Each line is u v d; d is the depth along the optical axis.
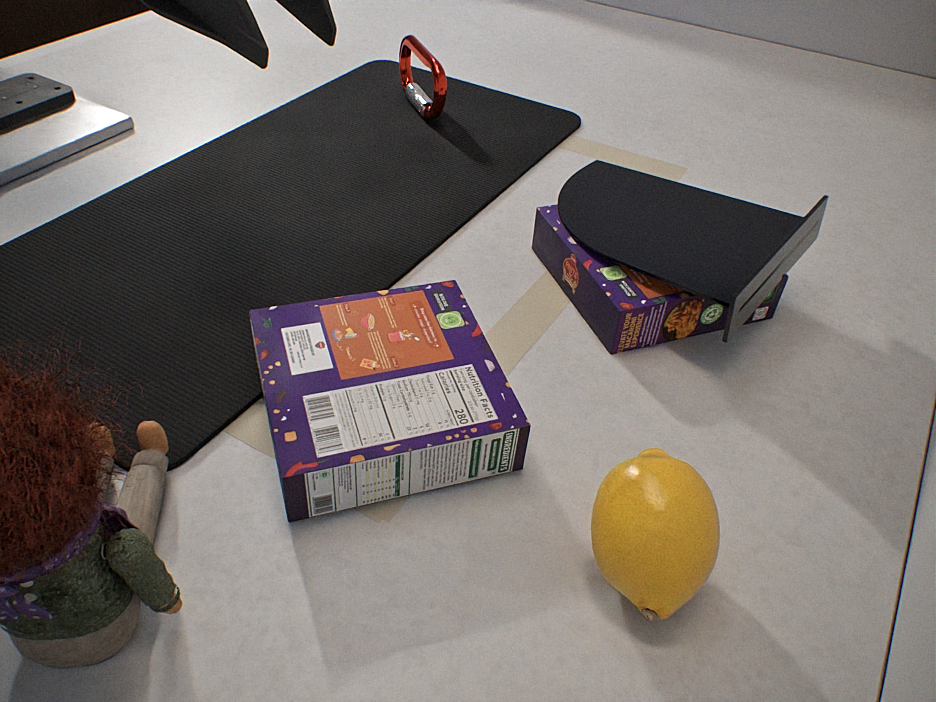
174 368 0.463
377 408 0.397
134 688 0.322
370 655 0.338
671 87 0.836
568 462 0.426
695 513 0.335
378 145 0.694
